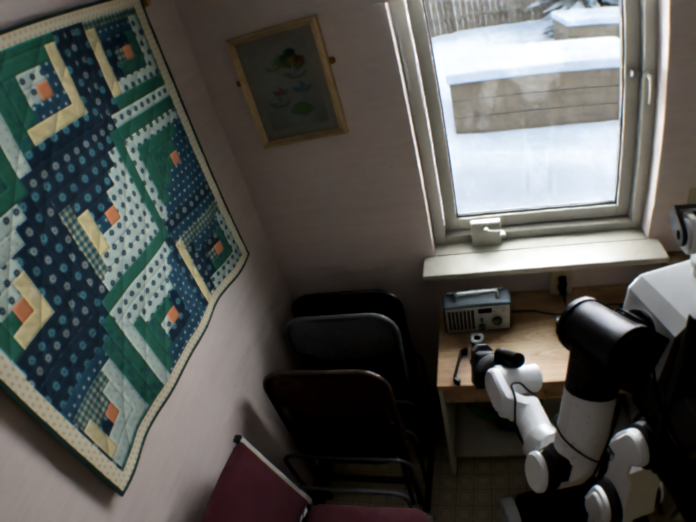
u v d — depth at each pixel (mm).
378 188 1494
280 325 1772
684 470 673
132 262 975
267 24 1187
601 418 618
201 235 1265
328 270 1775
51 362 744
